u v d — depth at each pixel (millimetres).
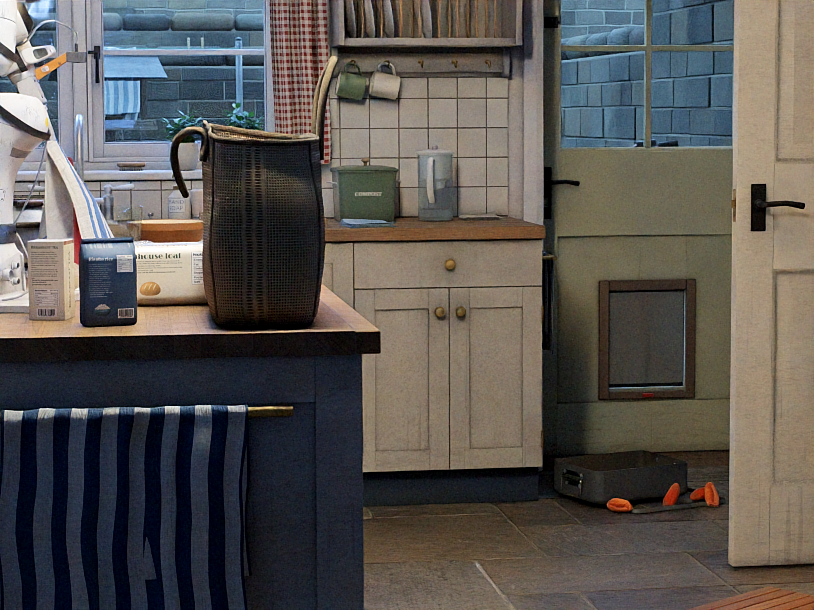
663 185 7232
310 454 3291
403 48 6777
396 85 6679
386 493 6375
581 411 7266
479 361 6326
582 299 7237
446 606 5070
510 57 6848
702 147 7250
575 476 6386
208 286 3343
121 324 3353
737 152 5353
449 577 5387
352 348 3264
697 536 5893
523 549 5731
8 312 3583
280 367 3262
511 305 6316
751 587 5254
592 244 7223
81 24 6791
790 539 5477
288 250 3274
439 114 6820
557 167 7167
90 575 3189
